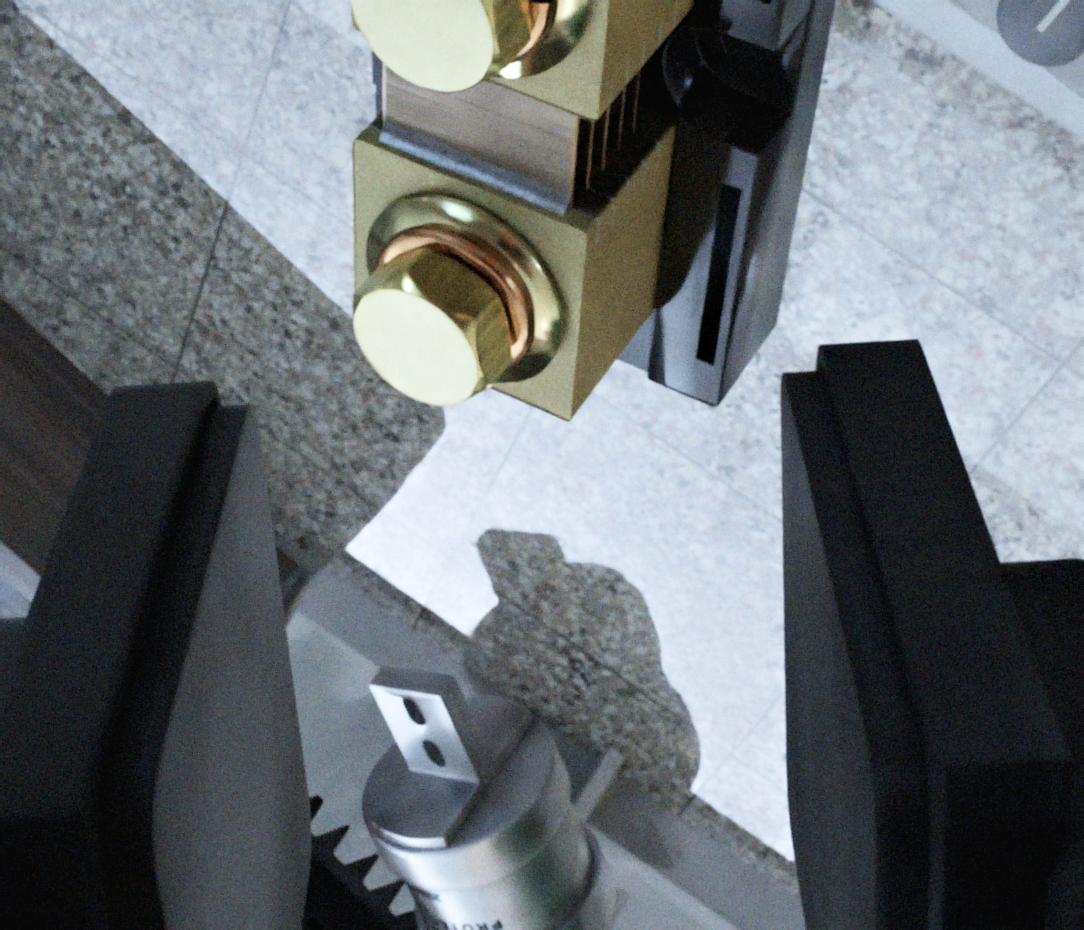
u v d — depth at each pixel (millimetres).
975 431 1580
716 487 1756
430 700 303
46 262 2013
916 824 86
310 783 1927
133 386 117
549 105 199
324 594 2091
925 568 95
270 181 1787
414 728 310
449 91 189
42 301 2056
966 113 1409
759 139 216
